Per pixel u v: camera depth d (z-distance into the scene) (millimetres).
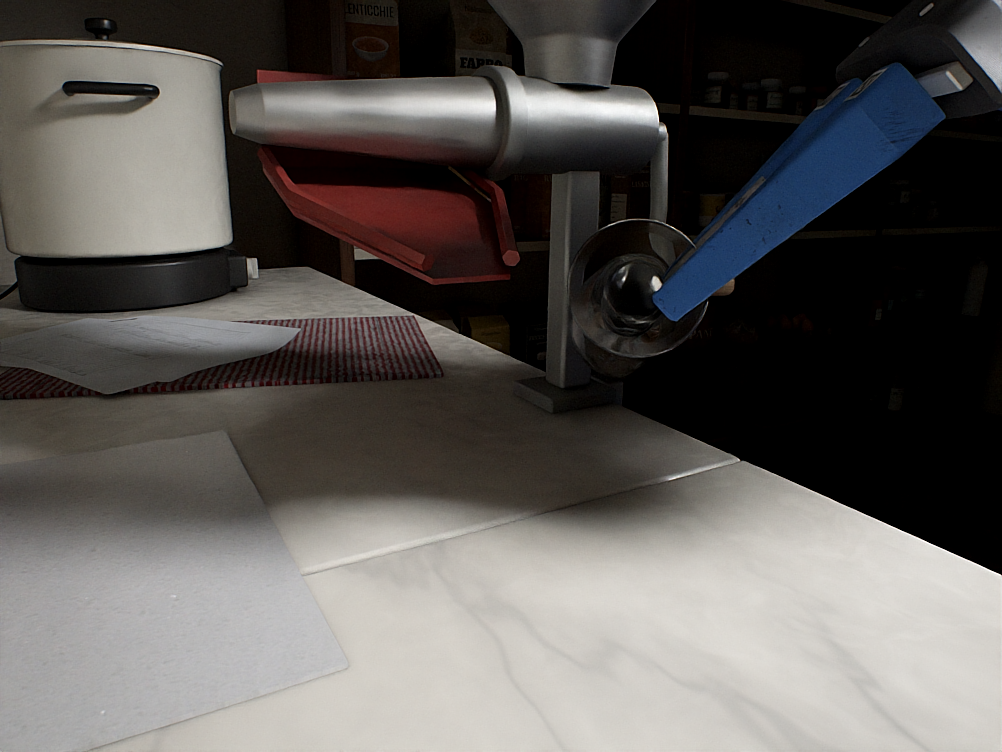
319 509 381
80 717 228
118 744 220
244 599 295
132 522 358
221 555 329
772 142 2509
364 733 228
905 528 2193
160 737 224
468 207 459
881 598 305
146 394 571
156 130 865
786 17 2096
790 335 2413
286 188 401
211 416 522
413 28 1781
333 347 716
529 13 462
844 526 369
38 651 259
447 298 2021
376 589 308
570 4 448
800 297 2660
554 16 457
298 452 458
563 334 545
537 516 377
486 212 456
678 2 1774
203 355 674
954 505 2350
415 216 429
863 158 288
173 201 899
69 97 811
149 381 590
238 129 399
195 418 517
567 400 540
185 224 918
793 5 1946
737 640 277
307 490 403
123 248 873
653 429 508
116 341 724
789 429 2463
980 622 287
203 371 625
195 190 924
